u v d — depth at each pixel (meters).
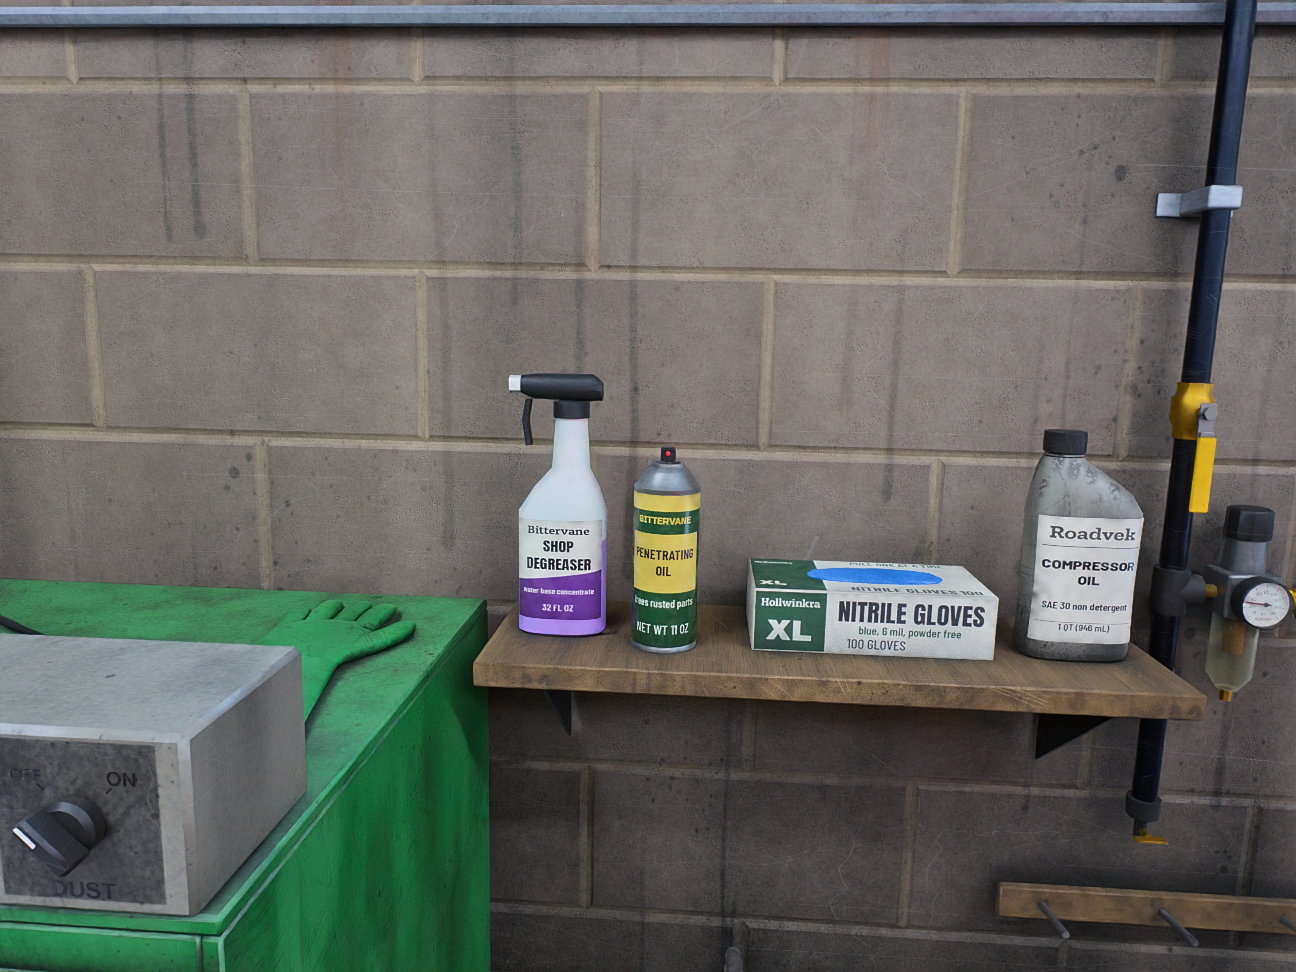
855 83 0.974
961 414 1.022
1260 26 0.935
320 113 1.017
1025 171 0.974
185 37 1.014
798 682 0.833
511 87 1.001
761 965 1.154
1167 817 1.084
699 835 1.131
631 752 1.120
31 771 0.453
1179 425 0.955
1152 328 0.993
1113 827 1.091
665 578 0.873
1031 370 1.009
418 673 0.803
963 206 0.986
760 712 1.099
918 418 1.026
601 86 0.994
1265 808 1.073
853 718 1.092
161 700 0.486
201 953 0.471
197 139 1.032
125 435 1.100
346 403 1.071
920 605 0.881
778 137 0.987
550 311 1.036
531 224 1.021
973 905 1.121
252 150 1.031
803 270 1.009
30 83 1.038
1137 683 0.834
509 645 0.900
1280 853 1.081
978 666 0.869
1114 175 0.969
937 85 0.969
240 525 1.106
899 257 0.999
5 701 0.480
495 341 1.046
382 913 0.712
